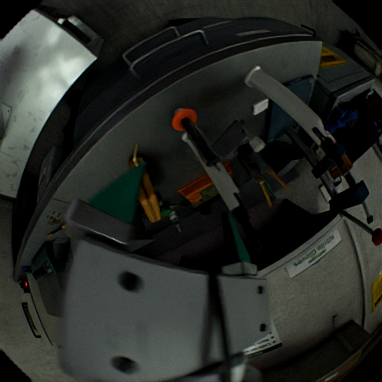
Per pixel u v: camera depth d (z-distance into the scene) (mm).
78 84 583
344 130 336
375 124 166
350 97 205
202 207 628
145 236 393
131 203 71
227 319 54
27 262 373
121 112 180
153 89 168
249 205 641
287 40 117
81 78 561
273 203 634
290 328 425
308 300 442
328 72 211
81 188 243
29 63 67
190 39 206
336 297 369
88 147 190
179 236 722
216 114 237
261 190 636
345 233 445
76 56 122
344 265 404
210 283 60
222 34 179
